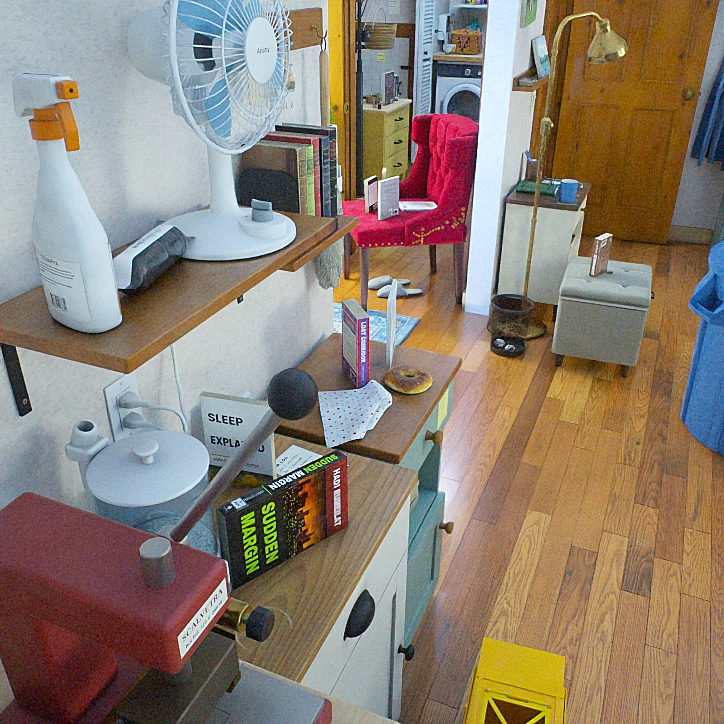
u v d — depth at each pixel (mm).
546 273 3615
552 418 2937
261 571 1114
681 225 4767
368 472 1341
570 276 3206
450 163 3446
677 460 2689
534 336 3549
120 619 584
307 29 1436
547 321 3730
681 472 2626
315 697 761
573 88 4493
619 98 4428
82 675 734
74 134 711
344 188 4310
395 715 1642
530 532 2349
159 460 968
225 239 1013
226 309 1395
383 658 1462
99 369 1095
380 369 1681
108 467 959
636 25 4220
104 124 1006
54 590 608
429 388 1606
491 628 2010
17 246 909
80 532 661
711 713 1782
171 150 1150
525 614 2054
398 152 5825
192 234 1026
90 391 1086
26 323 829
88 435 982
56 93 686
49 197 747
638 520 2400
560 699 1477
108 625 596
